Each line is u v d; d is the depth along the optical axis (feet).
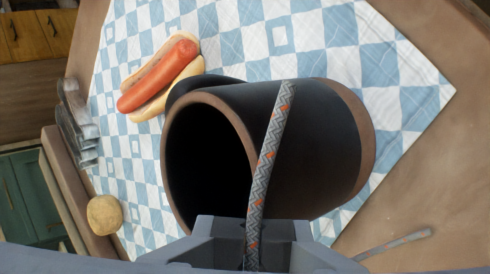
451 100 0.718
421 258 0.806
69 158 2.170
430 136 0.763
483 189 0.688
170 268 0.264
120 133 1.685
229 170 0.875
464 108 0.700
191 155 0.812
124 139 1.666
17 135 7.466
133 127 1.596
